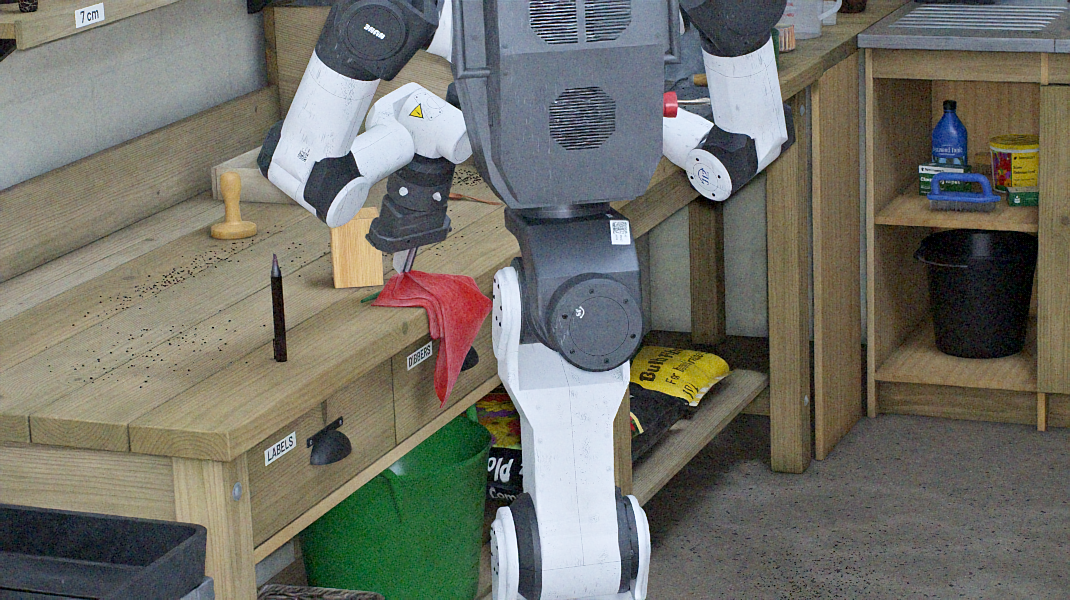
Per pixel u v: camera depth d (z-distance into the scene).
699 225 6.545
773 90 3.371
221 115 4.501
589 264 3.185
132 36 4.295
